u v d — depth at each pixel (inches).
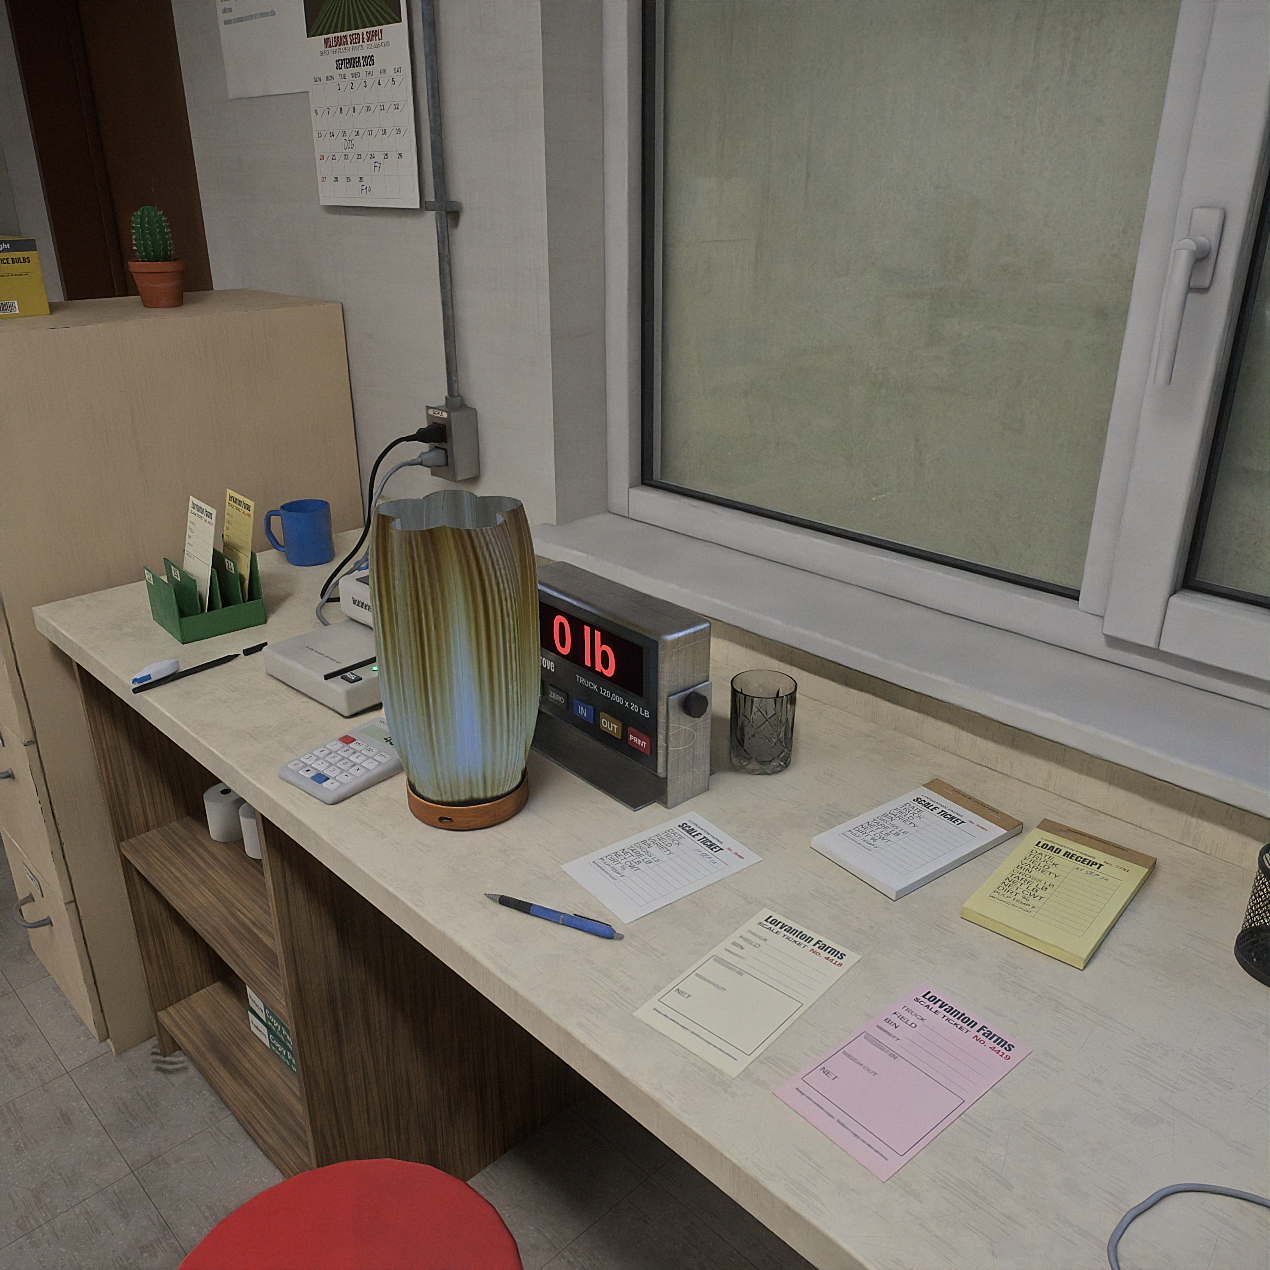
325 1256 39.10
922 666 47.22
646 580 58.06
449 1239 39.71
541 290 61.21
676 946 36.74
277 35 73.00
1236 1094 30.82
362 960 58.75
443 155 64.11
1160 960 36.06
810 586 56.37
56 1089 77.57
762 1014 33.69
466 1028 66.23
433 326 69.55
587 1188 69.96
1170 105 39.88
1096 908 37.79
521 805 44.36
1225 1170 28.47
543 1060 72.55
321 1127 60.09
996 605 50.72
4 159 117.33
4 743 73.98
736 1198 29.18
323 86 69.62
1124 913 38.35
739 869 40.73
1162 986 34.91
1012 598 50.02
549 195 58.96
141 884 75.08
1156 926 37.69
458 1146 68.85
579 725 47.58
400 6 62.02
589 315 63.31
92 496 68.20
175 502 72.00
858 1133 29.51
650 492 65.73
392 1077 62.91
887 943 36.87
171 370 69.43
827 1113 30.14
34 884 79.85
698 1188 69.95
